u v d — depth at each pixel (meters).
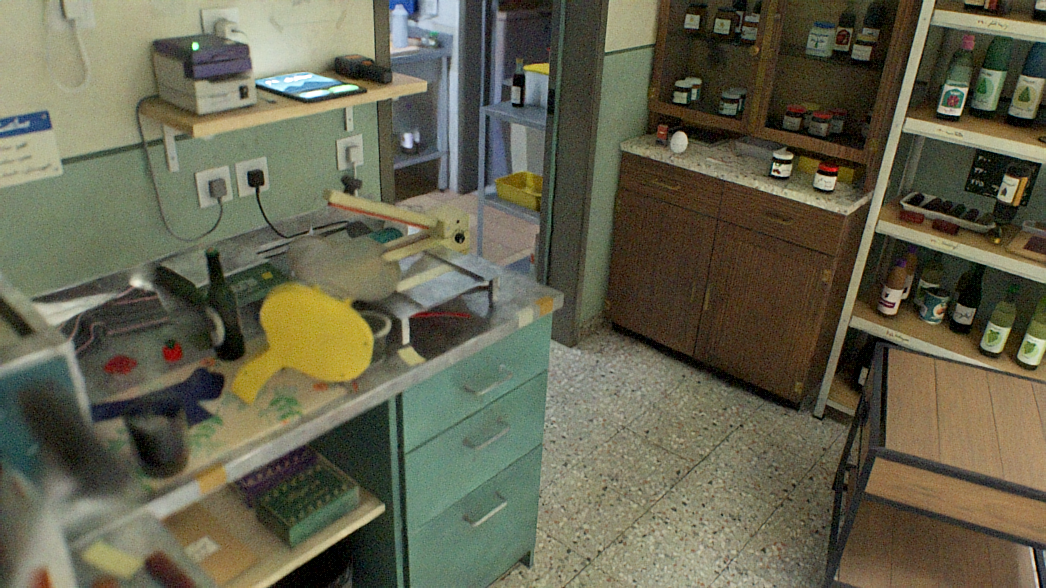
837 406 2.822
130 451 1.216
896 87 2.431
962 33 2.446
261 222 1.915
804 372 2.787
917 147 2.647
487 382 1.683
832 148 2.601
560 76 2.817
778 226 2.669
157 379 1.394
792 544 2.321
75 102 1.492
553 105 2.893
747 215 2.736
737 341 2.935
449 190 4.882
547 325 1.785
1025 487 1.728
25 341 1.036
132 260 1.695
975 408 2.003
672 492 2.508
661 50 2.915
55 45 1.430
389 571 1.732
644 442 2.731
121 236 1.657
